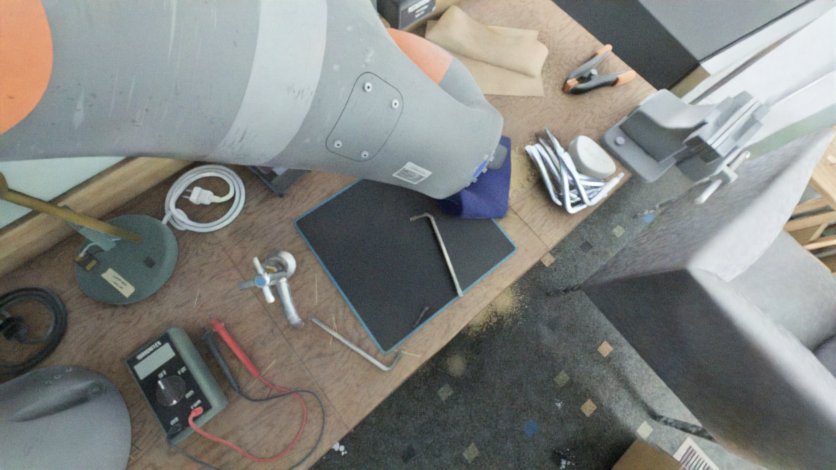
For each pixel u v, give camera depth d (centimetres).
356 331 50.3
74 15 7.9
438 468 122.9
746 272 99.6
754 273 99.3
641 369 137.1
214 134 14.0
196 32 10.6
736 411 86.8
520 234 56.3
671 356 95.3
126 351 47.8
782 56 123.5
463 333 137.7
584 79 66.8
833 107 128.9
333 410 47.0
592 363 136.8
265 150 16.8
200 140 14.0
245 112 13.9
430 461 123.4
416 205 56.5
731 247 77.0
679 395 104.0
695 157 54.6
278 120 15.2
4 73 7.5
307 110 15.9
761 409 79.7
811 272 100.9
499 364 134.8
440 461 123.6
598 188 57.8
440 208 56.4
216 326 47.9
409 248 54.2
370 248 53.8
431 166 23.9
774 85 129.9
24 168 41.6
